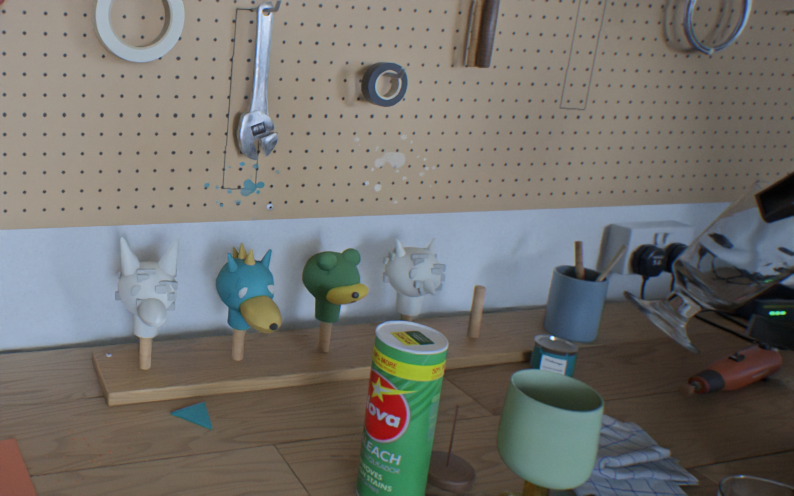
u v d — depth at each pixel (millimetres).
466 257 1165
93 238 983
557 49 1083
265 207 1016
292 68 974
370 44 997
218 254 1041
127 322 1029
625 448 777
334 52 985
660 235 1207
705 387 910
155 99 933
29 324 989
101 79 907
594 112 1132
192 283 1042
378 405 665
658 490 728
